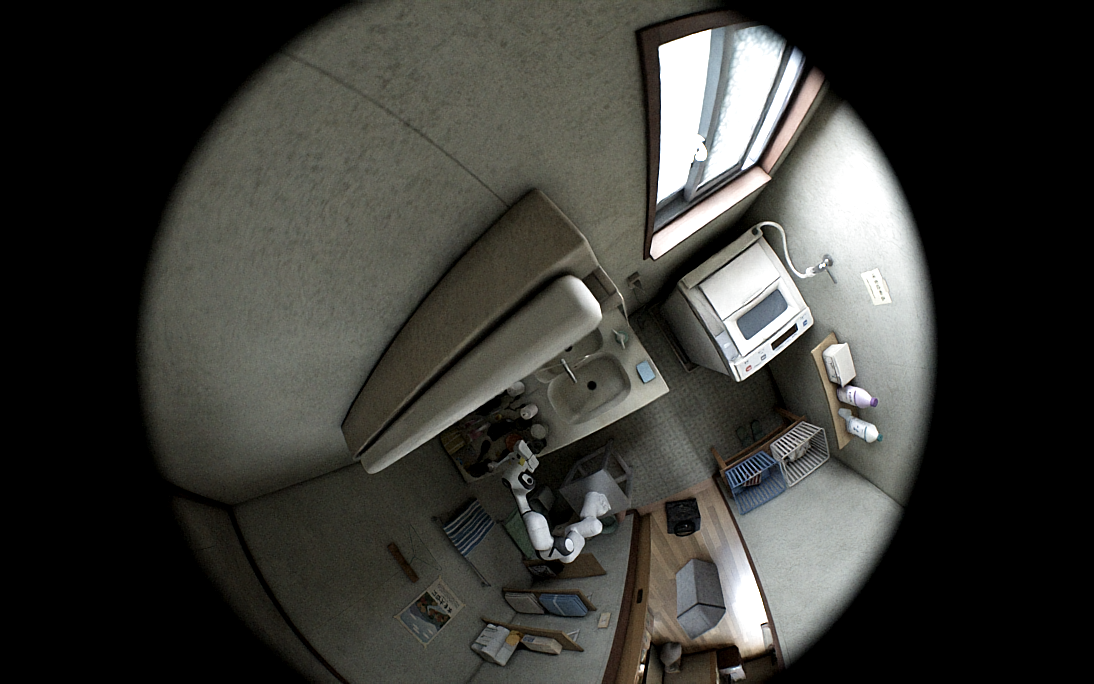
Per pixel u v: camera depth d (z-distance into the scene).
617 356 1.170
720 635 1.169
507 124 0.132
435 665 0.517
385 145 0.100
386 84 0.062
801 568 0.344
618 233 0.413
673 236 0.578
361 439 0.423
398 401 0.331
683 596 1.240
